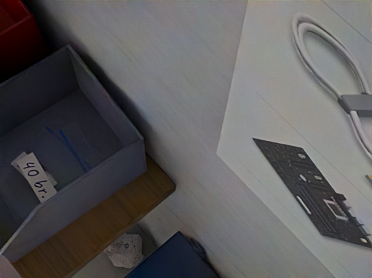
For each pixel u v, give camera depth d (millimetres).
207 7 243
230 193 390
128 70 396
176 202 553
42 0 462
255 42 224
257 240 412
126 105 464
